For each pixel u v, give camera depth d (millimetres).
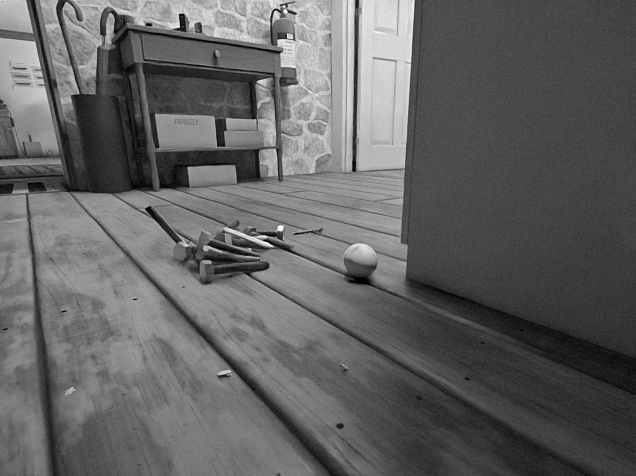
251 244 843
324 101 2760
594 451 310
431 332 501
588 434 328
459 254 599
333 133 2849
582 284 467
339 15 2563
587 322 471
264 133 2540
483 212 553
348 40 2592
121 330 514
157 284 686
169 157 2211
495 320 533
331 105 2804
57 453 315
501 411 356
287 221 1188
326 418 349
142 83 1736
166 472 293
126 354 457
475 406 367
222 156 2400
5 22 5589
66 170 2152
